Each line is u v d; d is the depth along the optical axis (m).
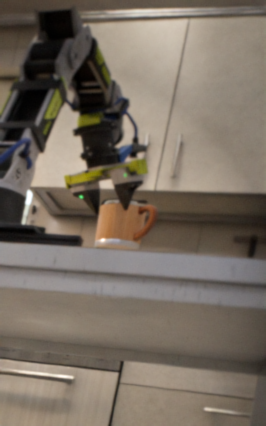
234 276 0.713
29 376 1.786
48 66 0.980
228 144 2.065
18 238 0.800
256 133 2.046
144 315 1.025
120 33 2.234
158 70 2.173
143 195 2.216
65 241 0.784
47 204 2.416
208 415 1.708
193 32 2.160
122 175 1.231
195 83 2.129
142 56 2.197
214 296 0.725
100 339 1.440
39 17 1.016
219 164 2.063
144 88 2.176
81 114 1.286
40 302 1.035
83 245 2.491
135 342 1.408
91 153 1.250
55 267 0.766
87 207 2.427
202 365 1.538
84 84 1.230
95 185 1.327
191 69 2.141
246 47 2.101
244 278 0.710
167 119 2.135
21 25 2.720
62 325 1.285
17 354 1.864
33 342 1.651
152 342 1.367
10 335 1.617
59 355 1.829
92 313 1.077
